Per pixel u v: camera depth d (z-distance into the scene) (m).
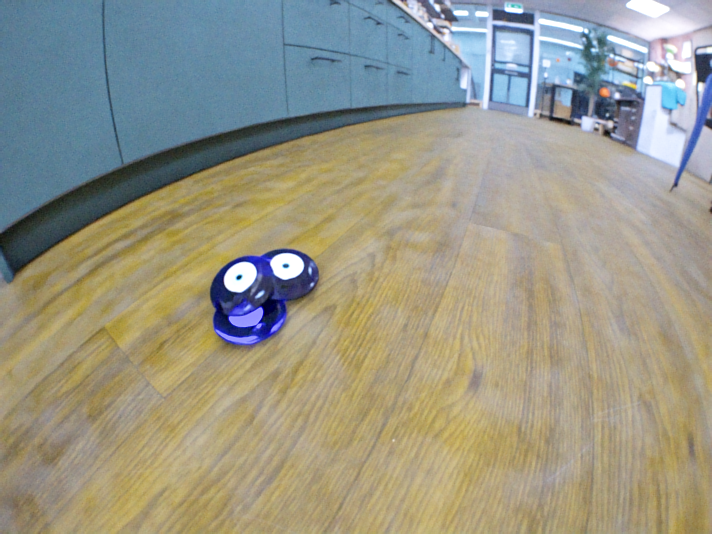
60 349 0.185
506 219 0.422
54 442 0.106
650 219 0.465
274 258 0.284
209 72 0.613
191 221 0.437
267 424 0.162
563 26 6.446
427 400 0.179
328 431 0.161
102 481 0.099
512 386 0.181
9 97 0.180
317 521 0.111
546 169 0.749
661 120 2.057
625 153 1.788
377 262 0.323
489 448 0.144
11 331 0.184
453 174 0.628
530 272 0.300
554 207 0.477
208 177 0.679
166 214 0.475
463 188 0.544
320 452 0.148
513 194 0.526
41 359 0.167
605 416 0.143
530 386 0.179
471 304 0.260
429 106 2.858
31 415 0.113
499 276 0.296
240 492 0.121
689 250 0.344
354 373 0.200
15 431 0.091
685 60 1.826
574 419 0.148
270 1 0.669
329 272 0.307
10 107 0.191
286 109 0.945
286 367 0.203
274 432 0.158
